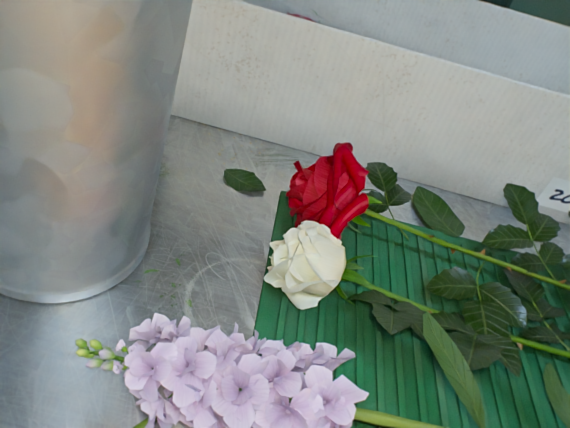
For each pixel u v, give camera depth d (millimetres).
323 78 515
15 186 273
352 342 389
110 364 287
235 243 444
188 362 277
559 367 415
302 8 721
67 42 220
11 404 302
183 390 271
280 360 283
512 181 563
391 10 705
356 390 293
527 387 395
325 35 486
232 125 567
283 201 496
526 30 697
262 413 283
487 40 714
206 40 506
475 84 496
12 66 220
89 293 365
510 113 511
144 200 346
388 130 543
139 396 294
